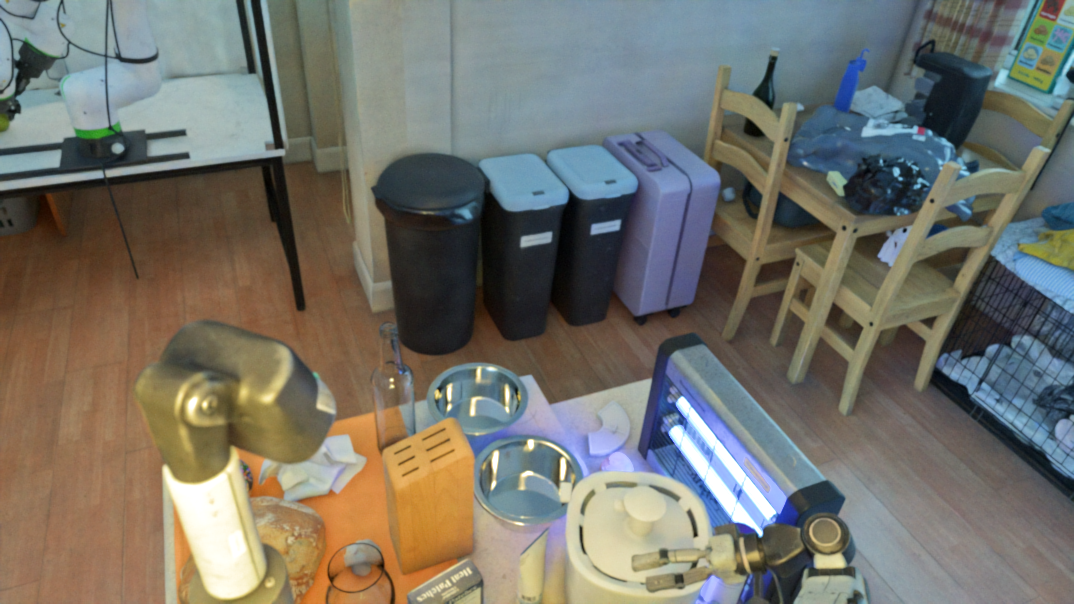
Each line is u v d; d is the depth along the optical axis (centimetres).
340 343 282.5
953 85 263.0
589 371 277.8
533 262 268.1
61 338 275.7
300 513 103.6
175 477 34.3
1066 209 247.9
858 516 230.5
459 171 248.3
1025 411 265.7
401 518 97.2
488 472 113.4
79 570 200.8
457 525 103.0
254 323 289.1
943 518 231.8
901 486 241.3
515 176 261.4
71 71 285.3
